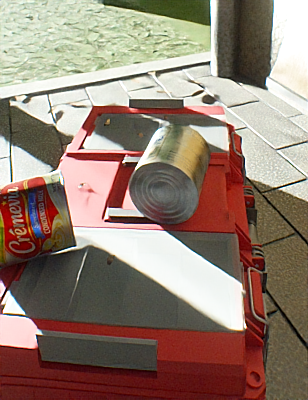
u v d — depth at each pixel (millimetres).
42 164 804
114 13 1948
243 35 1145
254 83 1117
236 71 1168
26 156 833
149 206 463
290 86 850
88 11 2028
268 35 1029
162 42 1493
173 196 452
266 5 1016
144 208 465
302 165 762
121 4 2148
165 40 1521
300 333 458
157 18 1842
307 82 812
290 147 819
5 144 880
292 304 495
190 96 1058
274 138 852
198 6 2025
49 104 1056
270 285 524
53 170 774
